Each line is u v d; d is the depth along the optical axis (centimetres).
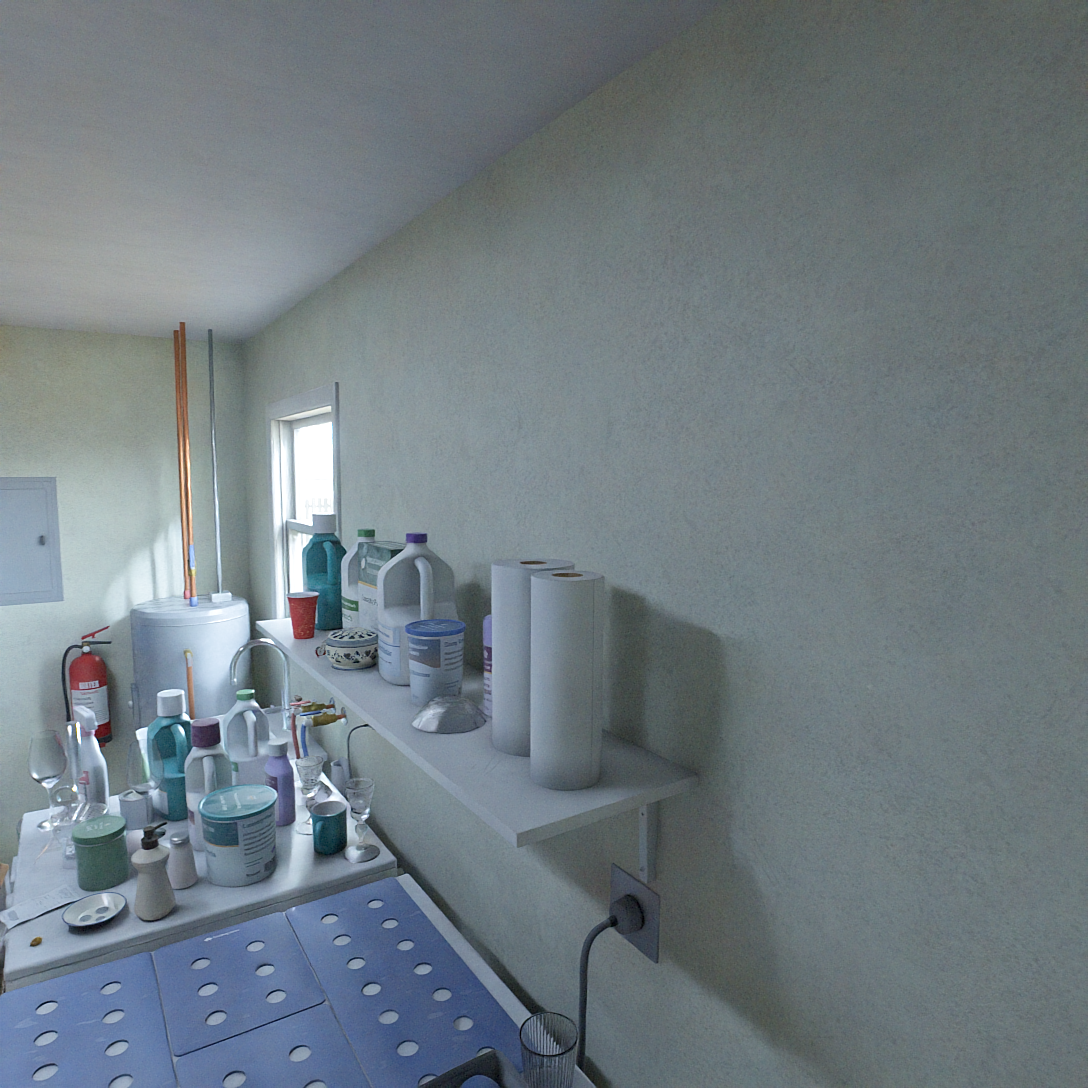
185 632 281.2
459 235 148.3
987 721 66.4
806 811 84.2
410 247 169.0
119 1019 107.2
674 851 103.8
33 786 301.3
